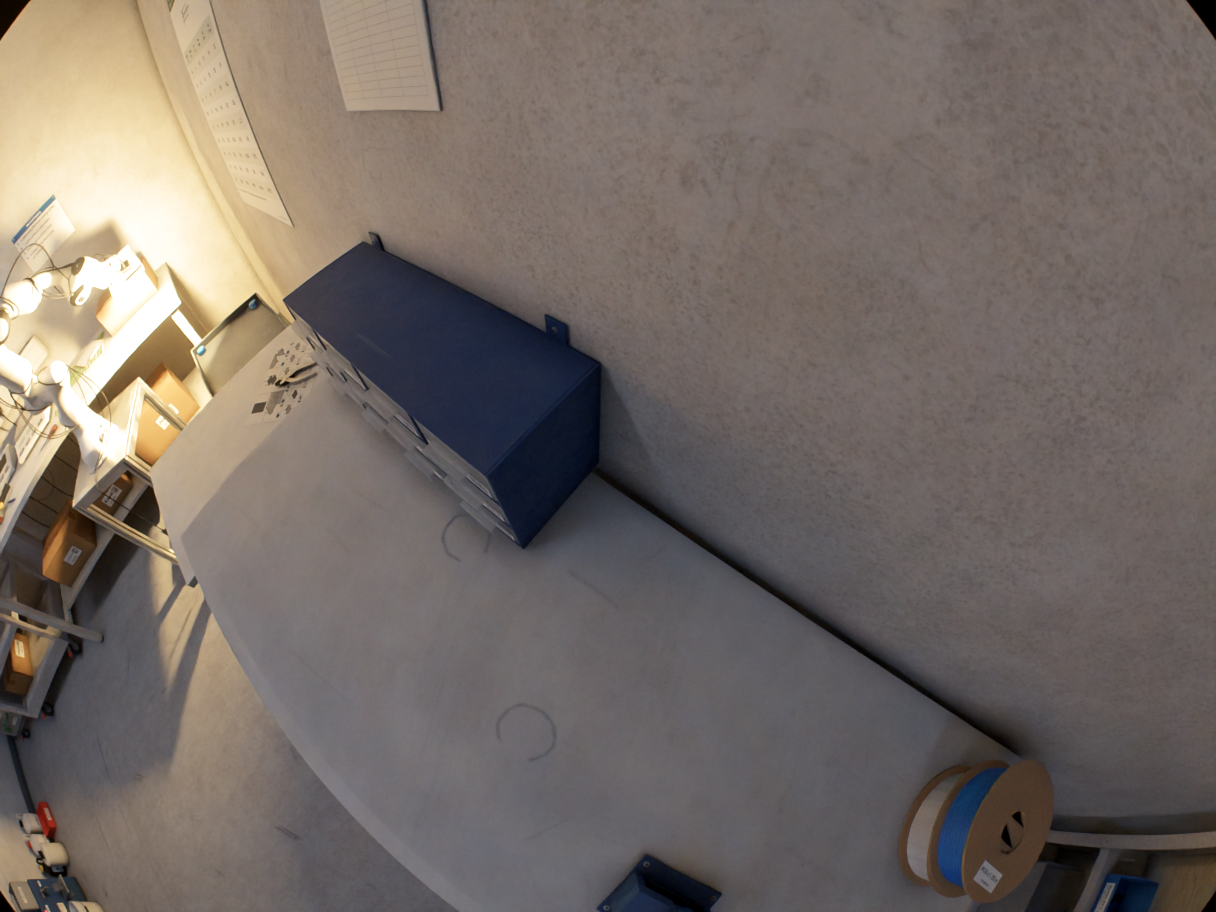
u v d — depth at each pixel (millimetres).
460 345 446
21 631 722
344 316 476
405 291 496
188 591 1271
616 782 415
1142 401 104
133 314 972
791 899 322
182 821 748
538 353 440
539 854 364
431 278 509
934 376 210
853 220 181
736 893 334
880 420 263
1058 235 103
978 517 248
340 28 226
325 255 748
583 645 498
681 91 179
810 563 456
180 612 1218
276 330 1135
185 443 826
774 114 162
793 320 257
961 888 238
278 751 1028
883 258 185
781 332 271
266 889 710
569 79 205
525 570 542
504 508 434
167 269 1126
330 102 336
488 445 384
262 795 924
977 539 260
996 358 171
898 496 297
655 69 174
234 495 572
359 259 543
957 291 166
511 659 485
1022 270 130
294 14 222
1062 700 268
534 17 173
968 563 282
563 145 254
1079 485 164
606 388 468
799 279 232
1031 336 146
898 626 421
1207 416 66
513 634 501
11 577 613
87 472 757
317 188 533
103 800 607
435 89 258
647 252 292
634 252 299
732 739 440
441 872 339
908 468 272
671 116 195
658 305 327
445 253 460
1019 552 233
